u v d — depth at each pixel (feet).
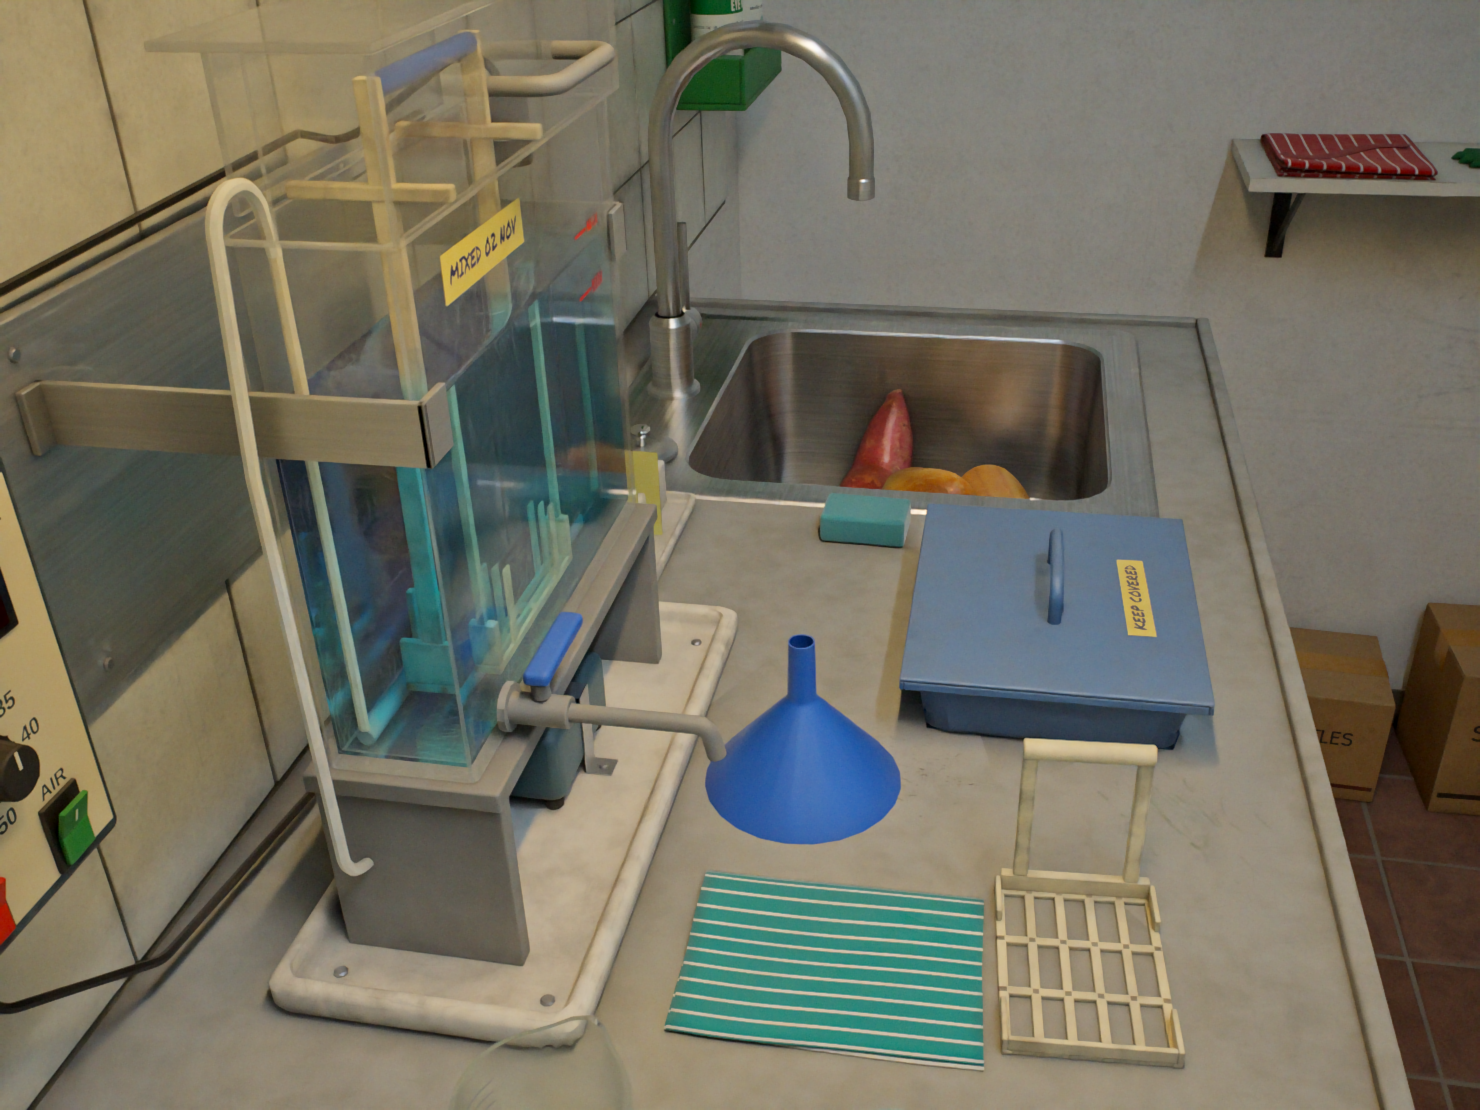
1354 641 7.416
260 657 2.736
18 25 1.967
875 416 5.121
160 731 2.427
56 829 1.770
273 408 1.934
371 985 2.388
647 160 5.226
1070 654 2.930
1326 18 6.149
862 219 6.994
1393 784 7.345
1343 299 6.726
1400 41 6.137
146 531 2.285
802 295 7.252
